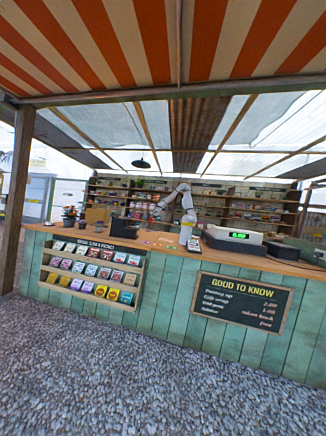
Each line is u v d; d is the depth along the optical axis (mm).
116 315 901
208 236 1054
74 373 643
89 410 537
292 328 692
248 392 646
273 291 693
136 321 873
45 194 3521
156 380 653
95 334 846
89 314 945
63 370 651
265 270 684
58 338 799
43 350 726
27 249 1052
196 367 725
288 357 696
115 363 705
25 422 492
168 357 760
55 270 918
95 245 908
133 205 2725
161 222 2531
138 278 864
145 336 871
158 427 514
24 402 538
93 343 793
